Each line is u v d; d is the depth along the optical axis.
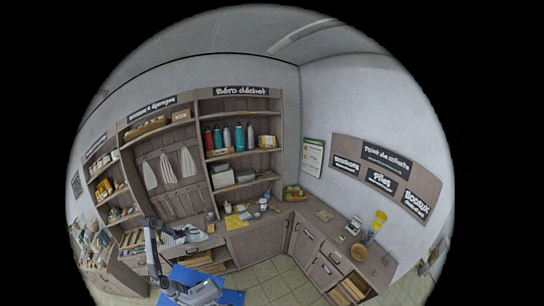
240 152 0.915
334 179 1.097
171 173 0.846
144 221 0.450
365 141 0.630
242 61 0.626
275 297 1.145
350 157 0.816
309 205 1.259
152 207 0.914
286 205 1.283
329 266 0.892
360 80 0.381
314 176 1.318
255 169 1.271
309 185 1.483
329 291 0.983
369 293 0.536
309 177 1.442
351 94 0.547
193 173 0.943
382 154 0.529
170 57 0.263
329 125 0.921
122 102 0.280
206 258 1.125
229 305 0.297
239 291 1.227
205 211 1.164
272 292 1.208
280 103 0.815
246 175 1.051
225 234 0.988
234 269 1.418
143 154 0.683
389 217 0.588
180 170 0.933
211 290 0.229
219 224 1.077
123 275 0.560
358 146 0.707
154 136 0.669
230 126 0.946
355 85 0.456
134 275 0.779
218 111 0.829
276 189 1.352
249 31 0.222
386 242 0.611
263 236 1.278
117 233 0.657
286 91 0.966
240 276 1.417
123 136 0.421
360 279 0.759
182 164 0.864
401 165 0.399
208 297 0.215
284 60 0.696
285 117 1.134
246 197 1.393
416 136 0.199
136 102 0.401
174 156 0.849
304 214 1.141
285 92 0.970
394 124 0.347
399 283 0.617
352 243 0.771
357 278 0.782
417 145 0.220
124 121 0.329
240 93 0.656
